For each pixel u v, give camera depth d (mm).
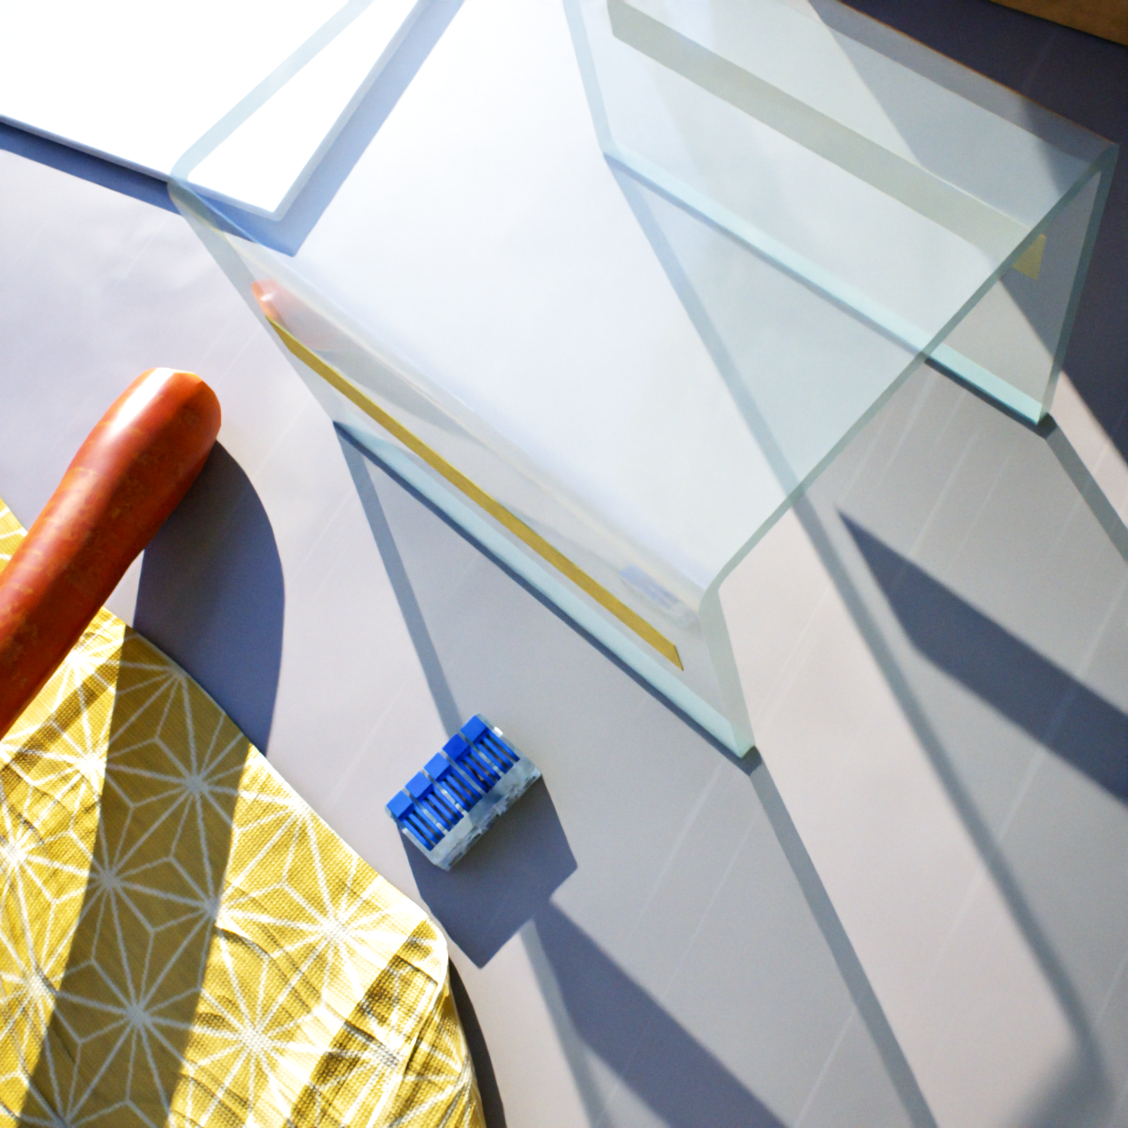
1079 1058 265
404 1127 268
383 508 345
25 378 384
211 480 358
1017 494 313
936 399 327
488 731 306
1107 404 318
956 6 372
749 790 298
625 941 291
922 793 291
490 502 275
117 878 318
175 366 375
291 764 322
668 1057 280
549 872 300
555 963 292
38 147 420
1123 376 320
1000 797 287
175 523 355
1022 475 315
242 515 352
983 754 292
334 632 333
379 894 304
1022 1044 268
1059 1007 269
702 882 292
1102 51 357
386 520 343
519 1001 290
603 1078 281
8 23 437
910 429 325
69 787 330
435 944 294
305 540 345
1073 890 277
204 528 353
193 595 345
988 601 305
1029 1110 263
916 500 318
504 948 295
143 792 325
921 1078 269
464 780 303
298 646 334
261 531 349
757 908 288
